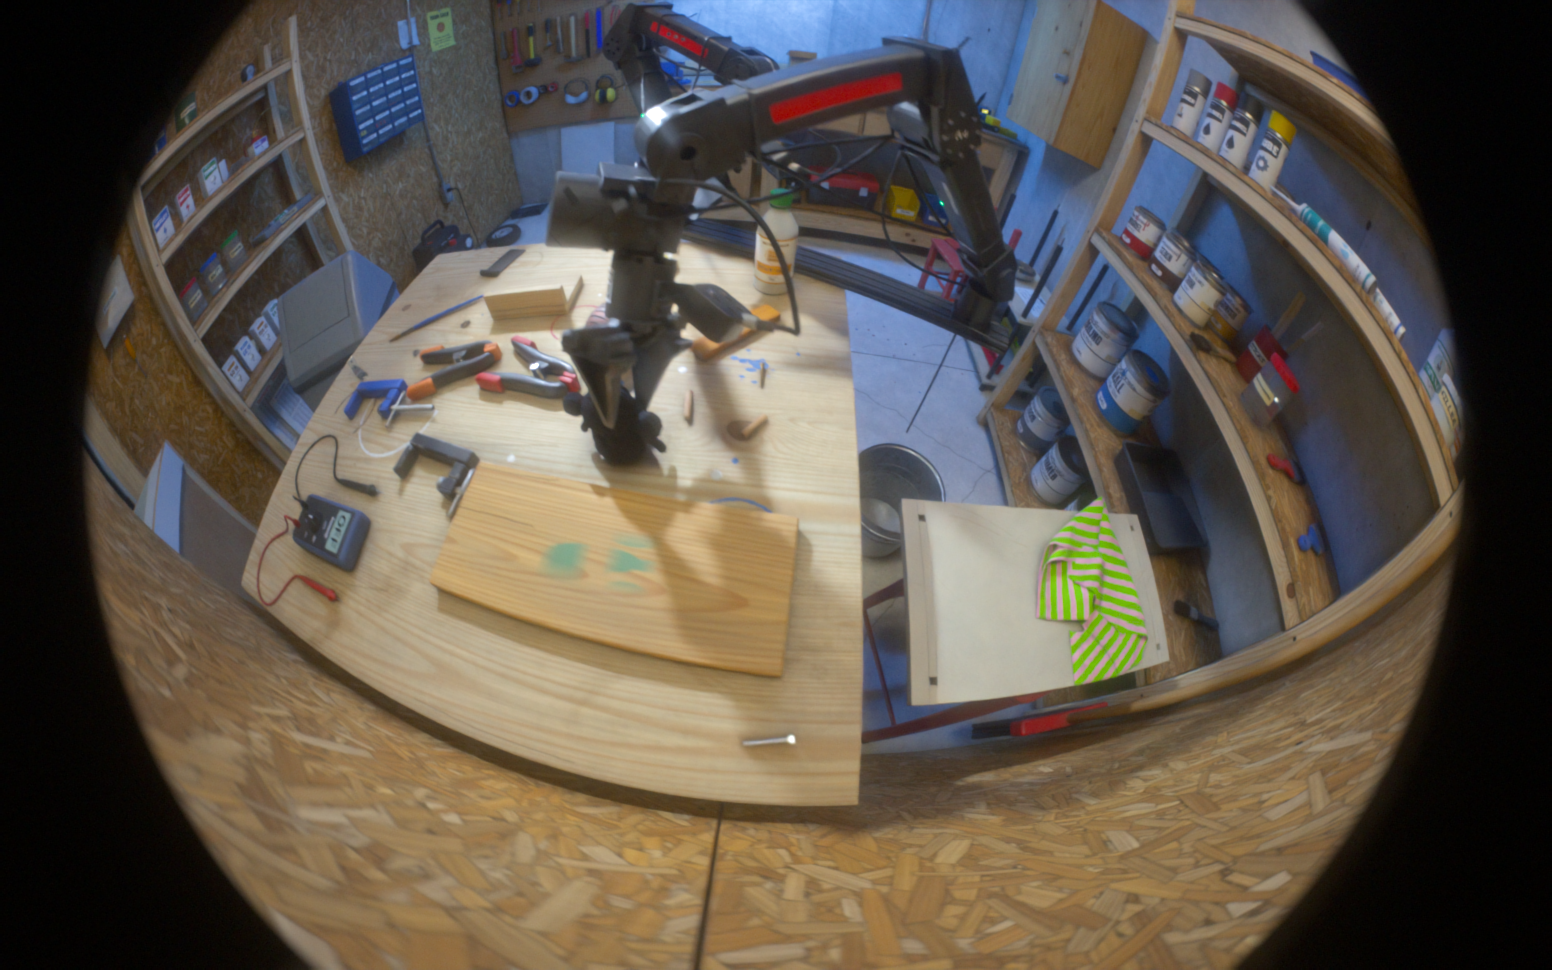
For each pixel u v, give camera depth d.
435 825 0.105
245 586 0.252
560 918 0.075
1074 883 0.087
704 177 0.278
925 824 0.249
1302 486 0.385
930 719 0.651
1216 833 0.056
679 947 0.075
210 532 0.384
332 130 0.725
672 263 0.329
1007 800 0.279
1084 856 0.111
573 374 0.482
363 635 0.287
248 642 0.145
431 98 1.233
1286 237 0.268
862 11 1.470
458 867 0.080
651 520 0.391
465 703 0.281
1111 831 0.127
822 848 0.208
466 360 0.490
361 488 0.374
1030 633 0.495
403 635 0.301
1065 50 0.804
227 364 0.519
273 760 0.052
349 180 0.973
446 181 1.664
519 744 0.272
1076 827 0.157
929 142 0.314
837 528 0.424
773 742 0.298
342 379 0.482
